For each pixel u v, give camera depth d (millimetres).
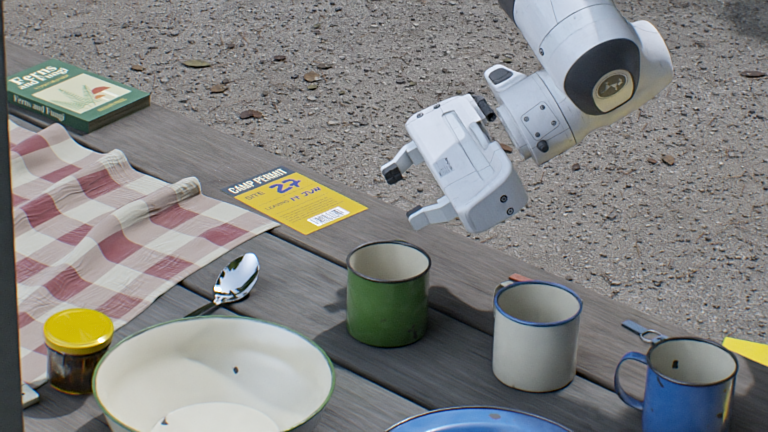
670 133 4379
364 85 4549
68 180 2351
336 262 2246
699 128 4409
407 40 4804
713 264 3840
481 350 2078
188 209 2337
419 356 2062
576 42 2007
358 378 2019
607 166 4215
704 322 3637
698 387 1885
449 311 2152
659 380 1901
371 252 2118
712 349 1957
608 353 2083
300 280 2197
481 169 2074
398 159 2158
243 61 4647
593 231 3944
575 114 2089
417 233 2308
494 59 4719
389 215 2347
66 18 4843
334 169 4149
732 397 1919
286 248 2263
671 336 2120
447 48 4768
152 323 2101
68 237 2264
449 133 2141
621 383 2031
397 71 4626
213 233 2279
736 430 1961
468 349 2079
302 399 1931
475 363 2054
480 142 2095
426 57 4713
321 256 2259
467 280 2212
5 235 679
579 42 2006
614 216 3996
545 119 2084
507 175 2036
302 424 1815
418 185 4097
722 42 4874
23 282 2167
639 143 4325
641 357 1940
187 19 4869
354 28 4856
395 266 2129
